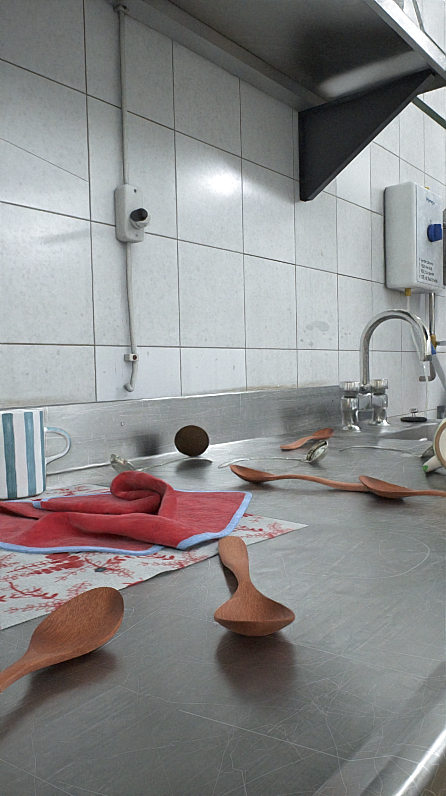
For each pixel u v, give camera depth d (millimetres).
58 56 934
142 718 258
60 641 324
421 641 323
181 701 270
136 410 1009
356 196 1679
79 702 271
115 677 293
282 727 249
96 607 347
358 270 1692
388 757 218
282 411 1339
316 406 1449
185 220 1154
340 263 1614
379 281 1794
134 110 1053
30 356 901
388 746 227
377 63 1279
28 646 305
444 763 220
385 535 527
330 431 1238
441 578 418
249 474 800
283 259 1408
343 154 1398
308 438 1159
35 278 906
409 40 1133
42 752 236
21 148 887
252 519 590
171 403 1072
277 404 1324
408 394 1963
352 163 1660
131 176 1049
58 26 933
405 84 1298
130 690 280
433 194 1850
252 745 237
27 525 565
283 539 522
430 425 1532
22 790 215
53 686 286
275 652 315
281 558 470
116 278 1026
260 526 563
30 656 291
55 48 930
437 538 514
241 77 1267
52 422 884
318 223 1526
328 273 1566
